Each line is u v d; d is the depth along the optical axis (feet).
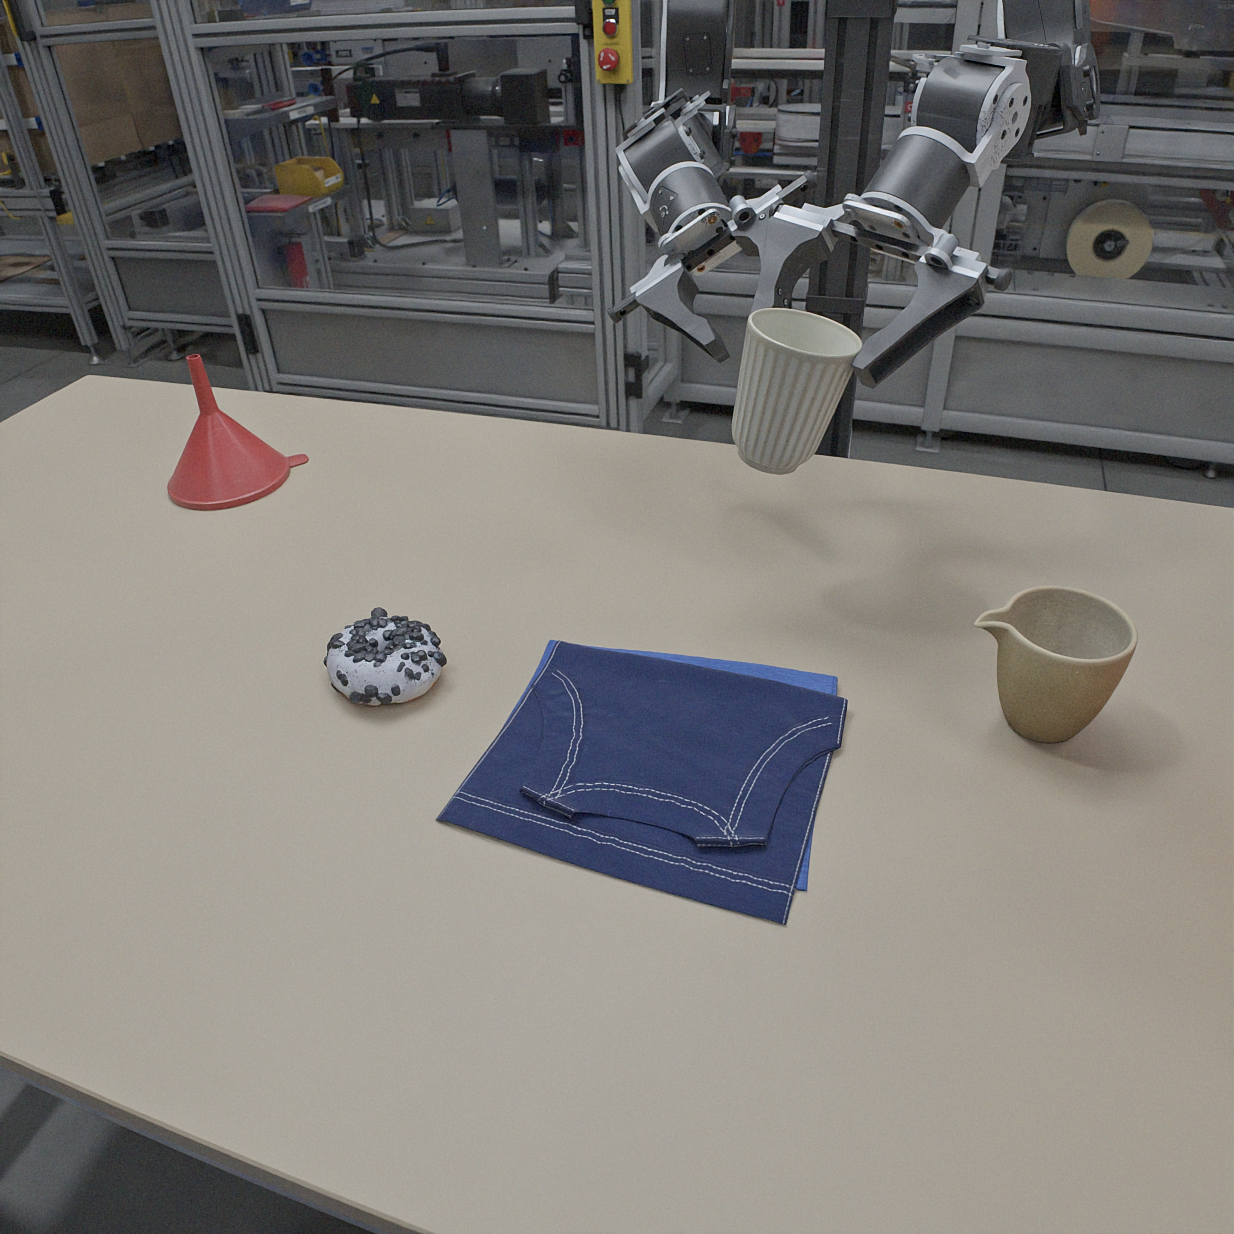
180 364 10.349
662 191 2.335
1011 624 1.918
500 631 2.294
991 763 1.882
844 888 1.658
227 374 10.033
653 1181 1.279
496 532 2.661
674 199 2.300
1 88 8.719
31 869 1.753
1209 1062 1.368
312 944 1.606
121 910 1.673
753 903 1.631
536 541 2.614
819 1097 1.363
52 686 2.191
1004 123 1.913
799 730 1.940
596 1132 1.336
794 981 1.517
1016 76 1.894
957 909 1.612
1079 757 1.883
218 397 3.528
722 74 2.991
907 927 1.588
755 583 2.413
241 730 2.046
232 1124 1.358
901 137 1.965
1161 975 1.489
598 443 3.078
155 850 1.783
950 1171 1.269
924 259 1.899
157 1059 1.443
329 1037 1.467
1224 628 2.193
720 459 2.957
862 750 1.927
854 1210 1.236
